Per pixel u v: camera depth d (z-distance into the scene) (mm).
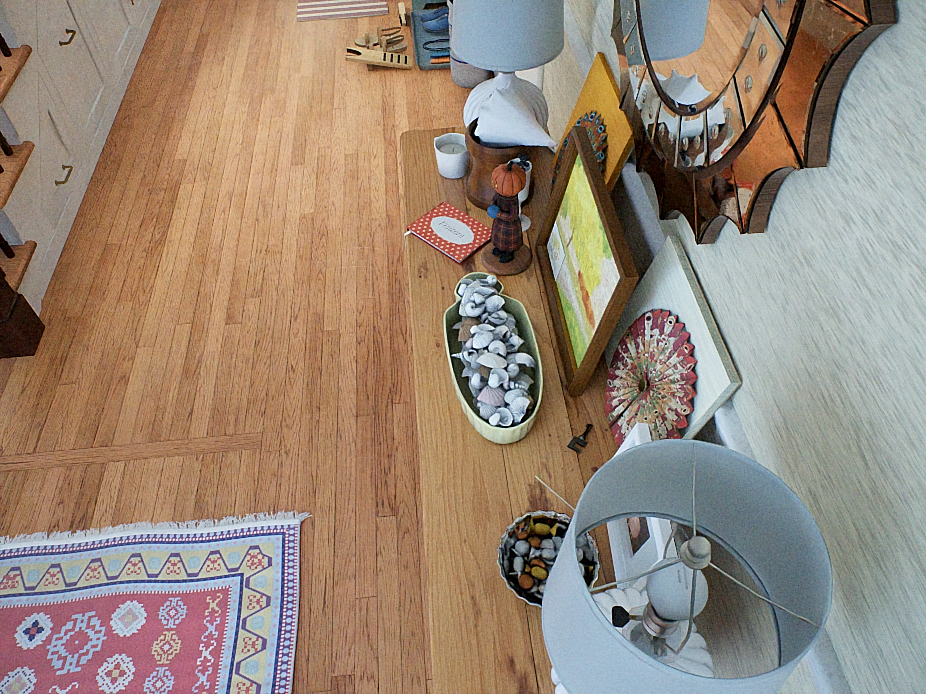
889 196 646
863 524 732
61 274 2647
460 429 1269
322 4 4002
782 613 759
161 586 1863
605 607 923
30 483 2081
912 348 633
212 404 2249
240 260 2673
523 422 1266
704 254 1089
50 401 2271
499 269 1511
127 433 2186
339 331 2433
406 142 1837
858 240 698
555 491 1186
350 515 1992
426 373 1352
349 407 2229
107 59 3299
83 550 1932
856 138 687
